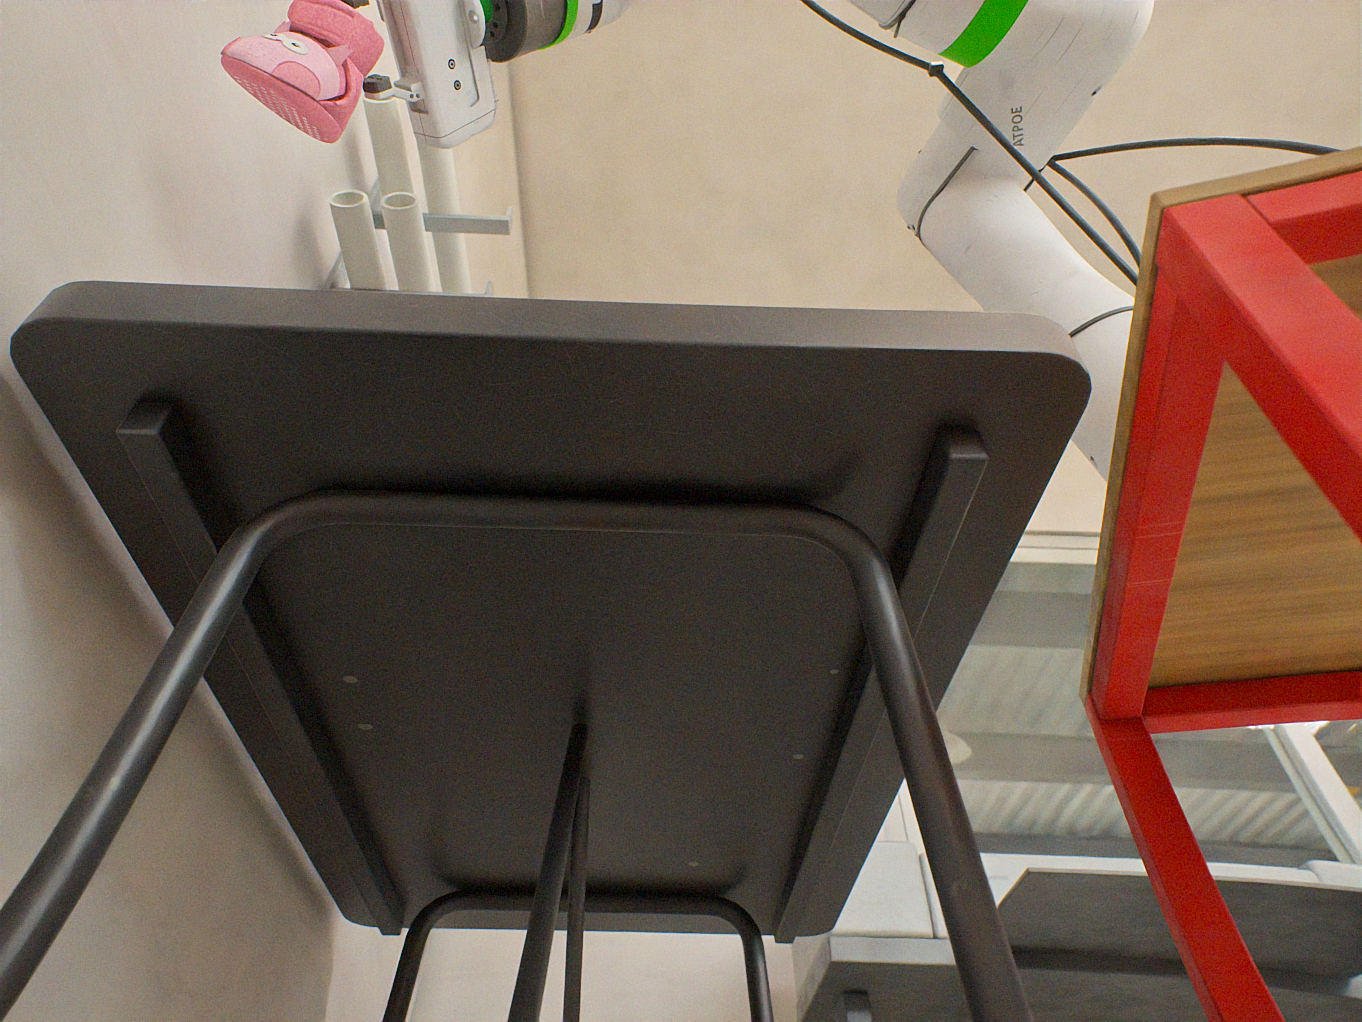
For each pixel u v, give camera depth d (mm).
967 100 907
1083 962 1412
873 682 745
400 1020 1040
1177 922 585
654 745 884
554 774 929
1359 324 337
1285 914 1276
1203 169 2611
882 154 2581
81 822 452
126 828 737
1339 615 630
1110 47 861
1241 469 532
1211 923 580
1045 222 917
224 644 766
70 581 652
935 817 467
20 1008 640
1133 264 2828
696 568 688
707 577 696
